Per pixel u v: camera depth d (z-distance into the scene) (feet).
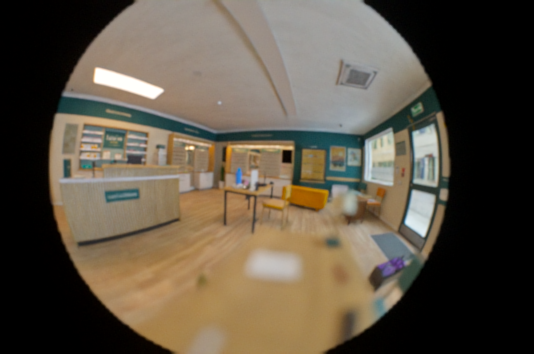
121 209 3.377
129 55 2.143
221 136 19.685
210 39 3.044
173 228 5.826
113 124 5.906
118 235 2.980
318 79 5.121
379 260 2.175
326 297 0.665
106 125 4.890
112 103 5.199
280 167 15.835
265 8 1.545
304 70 4.708
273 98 8.393
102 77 2.078
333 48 2.611
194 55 3.889
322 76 4.754
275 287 1.019
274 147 16.231
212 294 0.849
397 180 4.540
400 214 3.456
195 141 15.089
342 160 12.653
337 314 0.340
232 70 5.393
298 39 2.794
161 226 5.604
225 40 3.203
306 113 10.160
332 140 13.179
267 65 4.745
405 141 3.498
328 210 10.093
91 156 3.914
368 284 1.384
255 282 1.123
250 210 10.501
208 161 18.502
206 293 0.845
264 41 3.173
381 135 7.231
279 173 15.792
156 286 1.805
